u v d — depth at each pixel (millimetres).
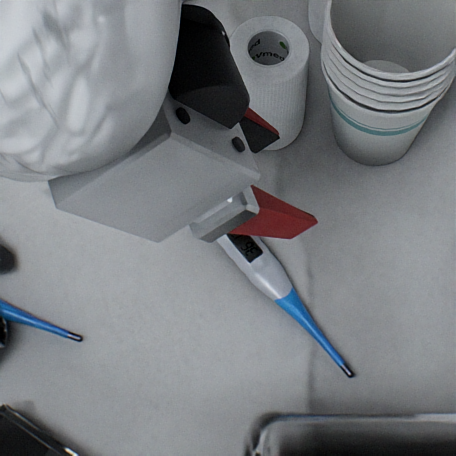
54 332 572
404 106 557
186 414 557
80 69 258
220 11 697
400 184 632
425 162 640
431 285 598
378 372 571
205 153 374
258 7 699
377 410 560
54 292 592
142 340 578
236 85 383
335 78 566
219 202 406
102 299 591
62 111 260
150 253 606
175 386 565
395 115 563
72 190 367
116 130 273
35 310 586
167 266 602
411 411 559
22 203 621
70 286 594
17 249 606
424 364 573
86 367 570
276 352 576
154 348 576
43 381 565
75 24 253
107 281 596
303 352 576
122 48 266
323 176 634
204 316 586
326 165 638
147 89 277
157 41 277
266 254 595
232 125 403
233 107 393
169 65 286
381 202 625
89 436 550
